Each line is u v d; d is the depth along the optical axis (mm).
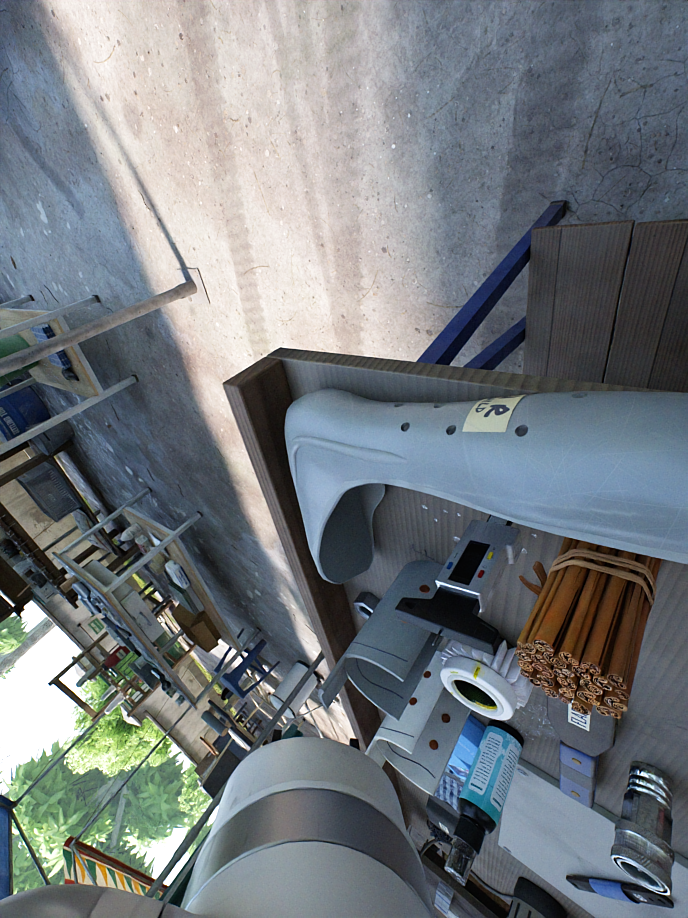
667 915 489
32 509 4984
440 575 261
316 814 124
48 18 1279
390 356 1257
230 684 3708
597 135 725
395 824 135
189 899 115
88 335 1329
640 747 358
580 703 206
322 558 370
